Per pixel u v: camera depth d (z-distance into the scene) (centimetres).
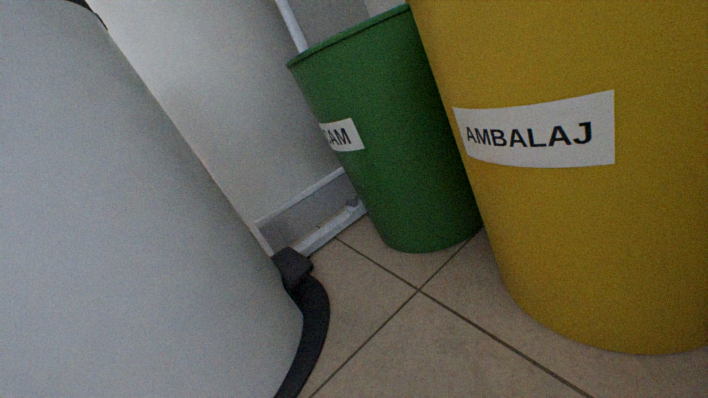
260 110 53.3
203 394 24.6
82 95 20.0
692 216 15.5
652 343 21.3
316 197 61.4
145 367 21.7
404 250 43.2
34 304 17.8
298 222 60.0
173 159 25.6
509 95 15.9
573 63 13.3
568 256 19.9
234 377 26.5
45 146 17.9
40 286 17.8
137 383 21.6
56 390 19.3
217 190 31.1
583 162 15.6
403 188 36.2
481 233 40.9
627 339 21.8
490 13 14.1
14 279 17.1
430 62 21.4
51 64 18.8
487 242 39.0
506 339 27.2
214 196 29.5
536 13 12.9
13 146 16.9
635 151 14.3
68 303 18.7
